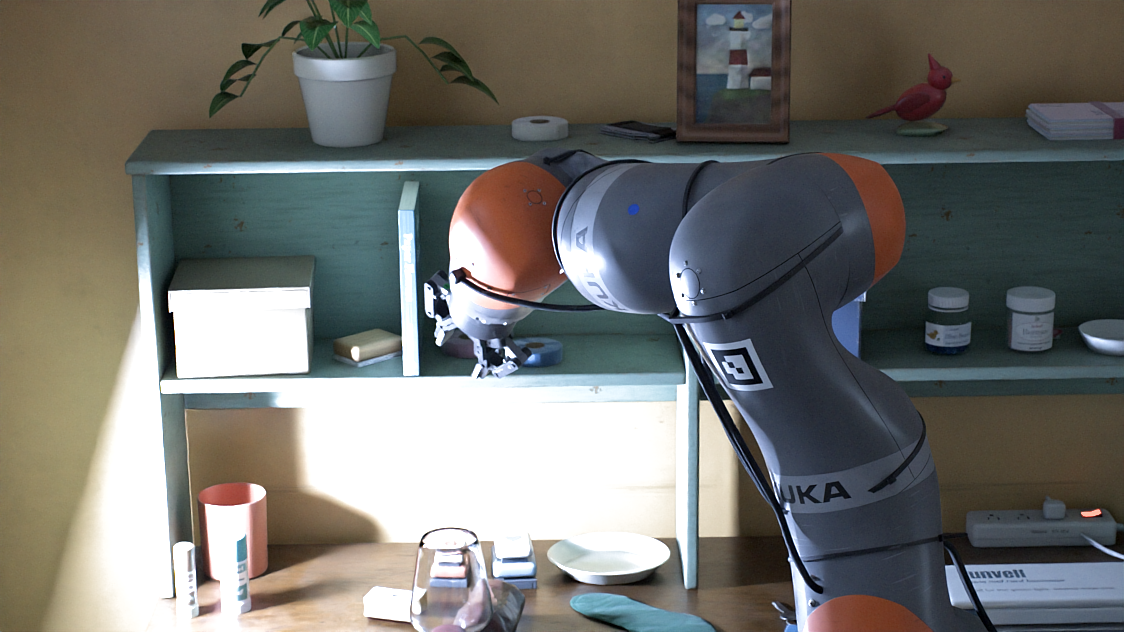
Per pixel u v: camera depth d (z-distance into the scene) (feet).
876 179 5.908
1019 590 8.065
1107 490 9.269
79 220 8.846
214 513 8.683
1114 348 8.507
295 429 9.121
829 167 5.869
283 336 8.377
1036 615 8.003
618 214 6.265
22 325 8.969
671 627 8.278
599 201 6.335
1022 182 8.747
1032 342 8.544
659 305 6.353
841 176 5.847
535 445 9.161
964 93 8.766
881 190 5.899
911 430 5.918
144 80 8.688
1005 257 8.836
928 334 8.559
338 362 8.571
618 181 6.340
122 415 9.089
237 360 8.391
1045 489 9.262
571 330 8.889
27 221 8.843
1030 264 8.846
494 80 8.714
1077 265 8.851
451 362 8.555
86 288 8.929
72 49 8.647
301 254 8.776
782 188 5.761
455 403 8.970
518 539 8.728
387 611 8.372
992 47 8.714
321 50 8.249
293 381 8.385
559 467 9.192
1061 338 8.769
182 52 8.658
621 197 6.289
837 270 5.777
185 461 8.967
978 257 8.833
